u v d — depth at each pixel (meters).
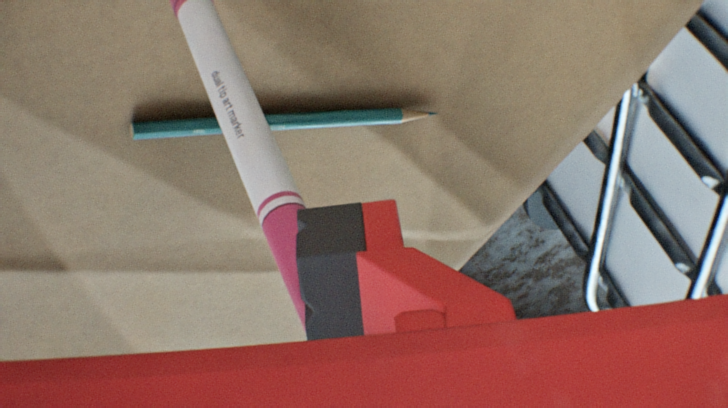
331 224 0.130
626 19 0.443
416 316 0.105
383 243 0.124
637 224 1.228
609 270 1.363
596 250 1.311
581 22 0.433
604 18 0.437
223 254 0.459
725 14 0.876
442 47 0.413
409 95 0.428
